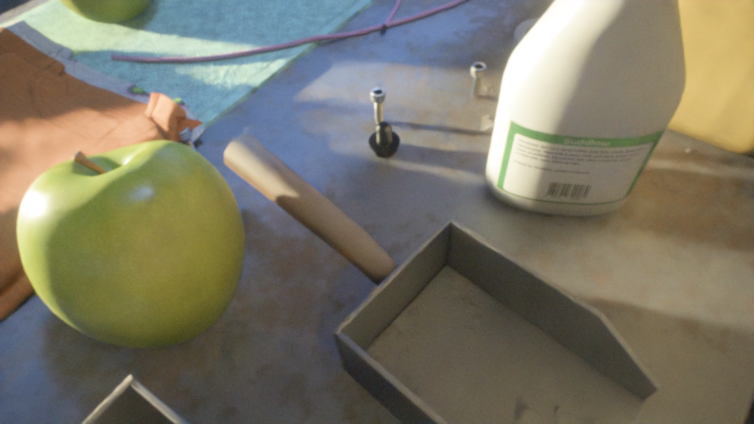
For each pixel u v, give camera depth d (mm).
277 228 299
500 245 284
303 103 368
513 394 231
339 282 275
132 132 316
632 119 231
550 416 224
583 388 231
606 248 279
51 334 265
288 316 264
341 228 239
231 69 390
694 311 254
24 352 260
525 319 253
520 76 236
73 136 318
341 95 371
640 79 219
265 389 241
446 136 339
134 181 197
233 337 258
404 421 222
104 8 406
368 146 337
